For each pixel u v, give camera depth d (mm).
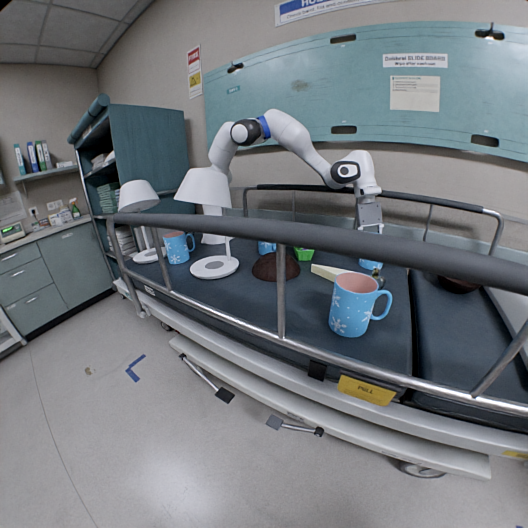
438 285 599
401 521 433
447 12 337
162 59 1034
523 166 465
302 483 631
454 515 385
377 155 787
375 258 198
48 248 1313
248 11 665
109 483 556
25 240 1115
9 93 835
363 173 652
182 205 1348
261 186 1043
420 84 532
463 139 544
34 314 1265
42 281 1307
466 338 381
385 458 672
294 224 238
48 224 1539
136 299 694
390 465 640
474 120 488
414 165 723
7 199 1164
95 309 1751
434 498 469
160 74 1106
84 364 1145
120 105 779
